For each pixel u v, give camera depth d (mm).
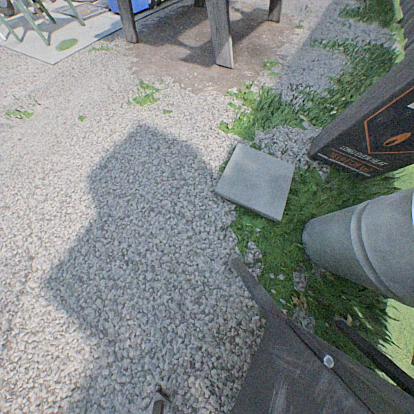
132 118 633
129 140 581
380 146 362
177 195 482
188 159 535
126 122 620
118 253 414
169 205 469
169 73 771
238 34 980
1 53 963
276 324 139
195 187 491
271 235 427
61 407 286
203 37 962
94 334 339
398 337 323
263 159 479
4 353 319
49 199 483
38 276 389
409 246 163
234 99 670
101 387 298
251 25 1052
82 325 345
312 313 351
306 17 1145
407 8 1041
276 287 376
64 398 291
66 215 459
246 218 450
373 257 208
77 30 1065
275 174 457
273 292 367
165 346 330
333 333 331
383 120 311
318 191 480
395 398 96
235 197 428
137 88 723
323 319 345
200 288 379
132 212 458
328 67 803
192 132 585
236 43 921
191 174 509
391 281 190
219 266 400
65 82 775
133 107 653
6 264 402
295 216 449
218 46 707
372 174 450
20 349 322
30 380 302
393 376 201
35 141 592
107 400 290
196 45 910
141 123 616
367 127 341
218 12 584
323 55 862
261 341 144
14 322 344
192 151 547
